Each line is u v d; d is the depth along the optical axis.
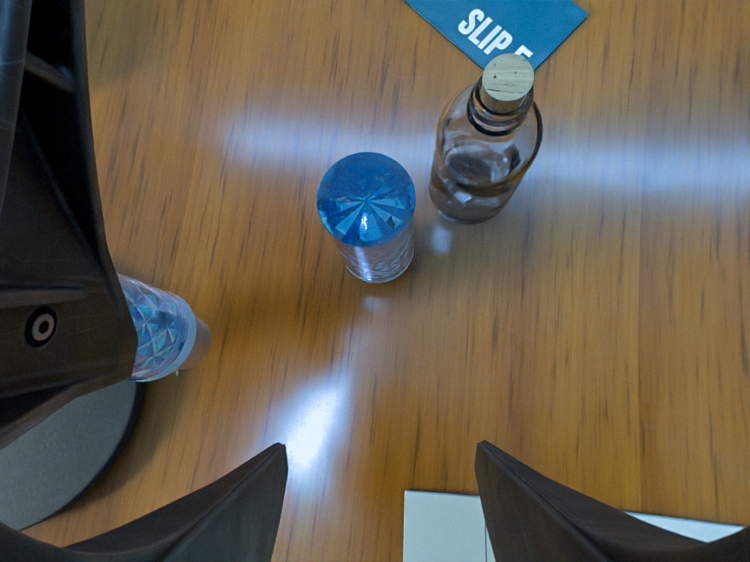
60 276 0.116
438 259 0.253
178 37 0.286
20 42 0.078
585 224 0.253
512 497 0.111
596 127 0.262
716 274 0.245
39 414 0.101
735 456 0.230
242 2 0.288
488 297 0.248
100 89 0.282
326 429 0.241
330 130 0.270
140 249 0.264
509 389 0.240
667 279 0.245
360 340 0.248
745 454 0.230
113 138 0.276
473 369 0.242
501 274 0.250
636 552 0.065
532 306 0.246
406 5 0.281
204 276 0.259
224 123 0.275
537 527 0.097
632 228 0.251
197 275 0.259
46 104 0.100
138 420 0.247
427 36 0.277
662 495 0.228
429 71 0.273
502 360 0.242
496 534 0.127
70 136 0.103
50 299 0.103
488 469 0.130
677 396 0.235
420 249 0.255
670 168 0.255
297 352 0.249
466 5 0.277
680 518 0.226
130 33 0.287
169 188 0.269
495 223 0.255
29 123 0.103
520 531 0.107
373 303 0.251
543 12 0.274
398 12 0.281
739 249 0.246
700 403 0.234
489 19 0.275
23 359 0.109
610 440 0.233
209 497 0.097
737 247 0.246
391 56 0.276
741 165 0.254
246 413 0.245
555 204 0.255
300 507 0.235
